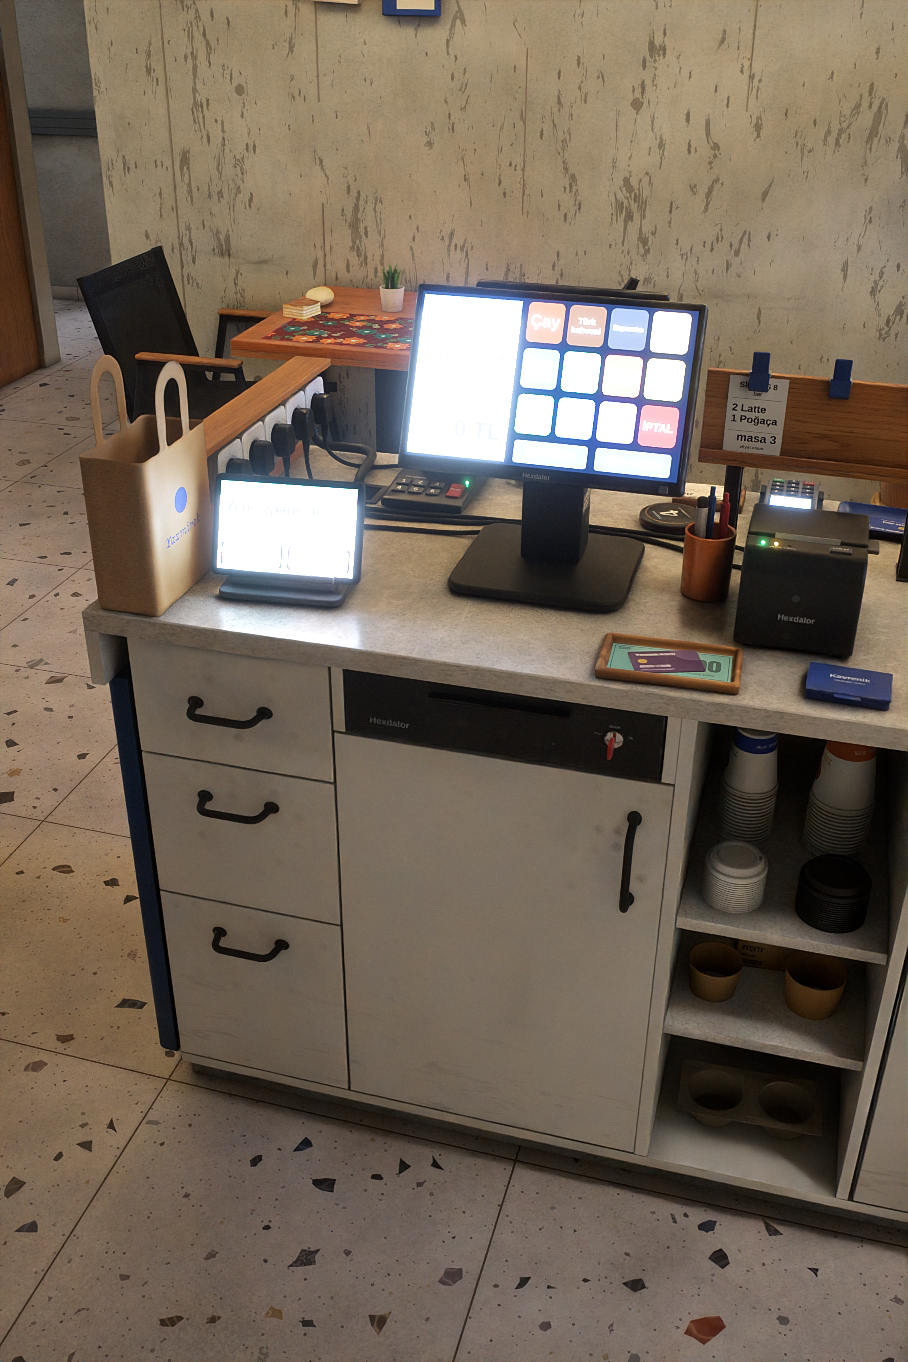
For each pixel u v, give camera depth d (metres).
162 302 4.058
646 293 1.676
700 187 3.632
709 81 3.498
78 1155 2.052
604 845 1.691
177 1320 1.804
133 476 1.603
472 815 1.727
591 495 2.086
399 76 3.711
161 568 1.678
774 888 1.793
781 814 1.947
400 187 3.859
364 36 3.685
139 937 2.510
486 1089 1.962
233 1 3.736
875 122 3.434
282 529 1.736
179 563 1.727
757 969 1.929
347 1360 1.755
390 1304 1.830
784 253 3.653
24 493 4.534
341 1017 1.974
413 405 1.683
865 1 3.308
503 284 1.719
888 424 1.726
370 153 3.836
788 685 1.554
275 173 3.942
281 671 1.702
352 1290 1.849
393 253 3.959
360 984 1.930
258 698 1.733
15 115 5.385
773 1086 2.009
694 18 3.435
